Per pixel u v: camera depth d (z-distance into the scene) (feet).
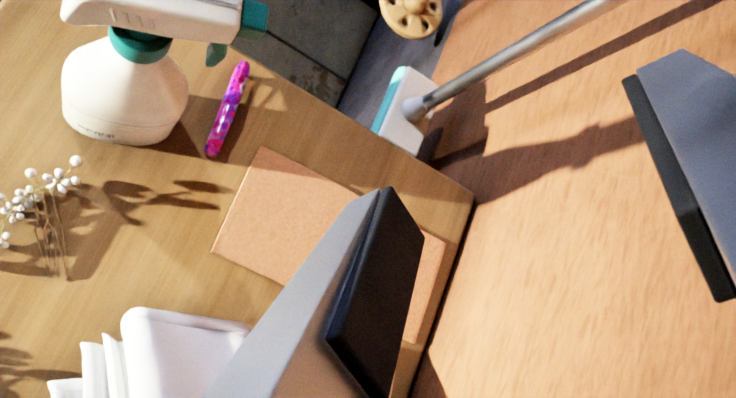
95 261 1.521
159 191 1.616
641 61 1.665
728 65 1.379
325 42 4.761
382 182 1.913
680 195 0.172
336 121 1.880
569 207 1.628
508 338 1.584
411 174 1.964
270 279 1.705
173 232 1.614
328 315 0.223
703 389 1.060
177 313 1.490
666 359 1.152
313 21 4.746
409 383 1.834
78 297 1.491
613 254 1.404
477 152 2.258
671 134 0.187
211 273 1.638
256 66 1.796
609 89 1.731
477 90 2.535
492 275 1.786
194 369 1.353
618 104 1.661
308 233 1.768
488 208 1.992
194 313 1.601
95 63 1.250
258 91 1.786
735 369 1.029
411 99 2.366
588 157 1.662
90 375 1.308
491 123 2.274
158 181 1.619
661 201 1.355
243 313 1.656
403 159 1.960
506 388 1.498
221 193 1.687
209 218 1.661
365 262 0.248
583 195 1.602
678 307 1.185
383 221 0.277
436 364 1.814
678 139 0.182
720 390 1.033
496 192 1.998
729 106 0.183
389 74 3.857
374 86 4.037
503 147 2.104
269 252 1.708
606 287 1.373
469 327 1.759
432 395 1.755
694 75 0.216
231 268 1.663
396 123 2.360
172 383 1.258
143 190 1.599
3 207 1.435
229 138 1.724
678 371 1.118
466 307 1.823
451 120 2.620
